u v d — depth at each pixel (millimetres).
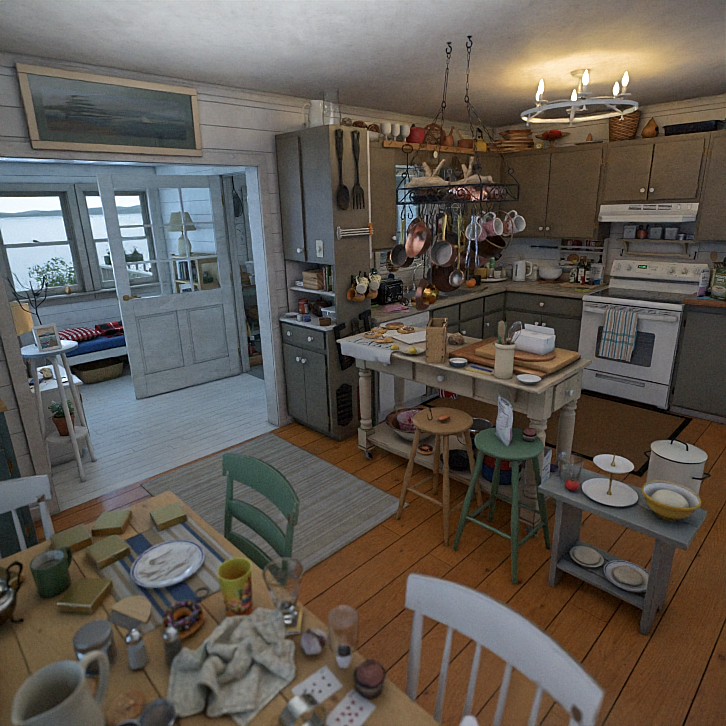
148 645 1148
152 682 1058
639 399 4212
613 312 4133
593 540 2613
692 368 3895
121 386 5143
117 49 2420
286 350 3879
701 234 3968
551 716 1729
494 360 2585
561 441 2749
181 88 2969
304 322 3627
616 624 2094
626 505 2051
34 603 1283
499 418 2370
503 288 4894
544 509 2476
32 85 2486
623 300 4111
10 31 2142
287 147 3429
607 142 4316
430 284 2709
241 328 5336
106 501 3098
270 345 3878
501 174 5079
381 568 2457
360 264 3550
